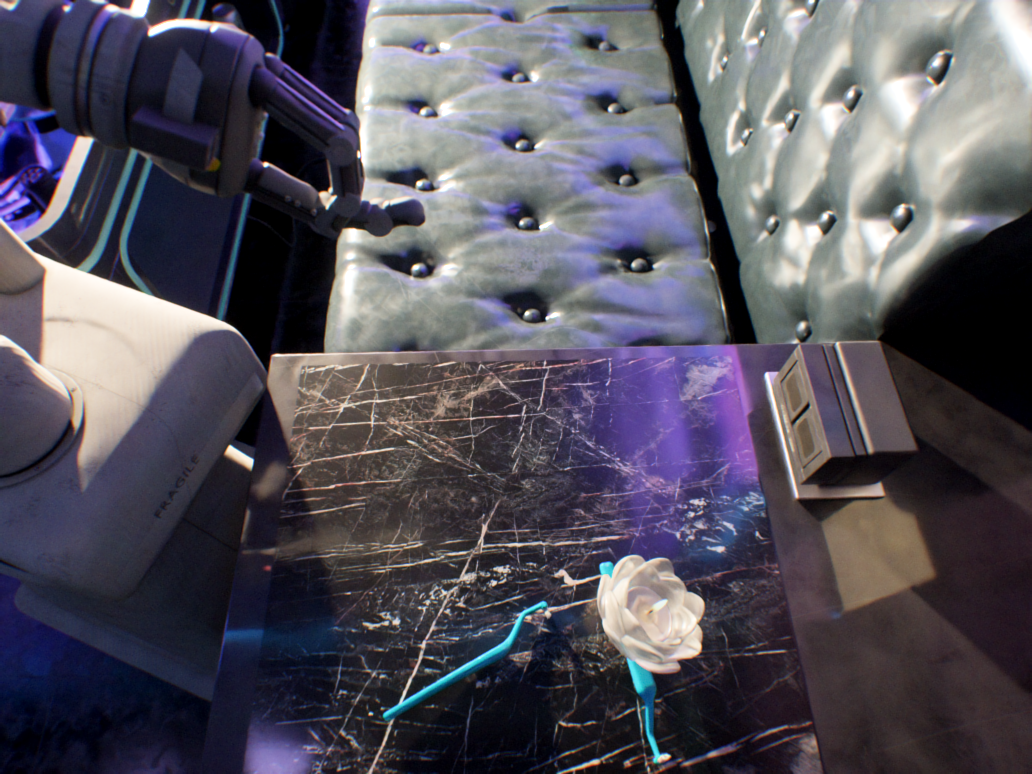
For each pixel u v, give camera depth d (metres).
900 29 0.684
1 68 0.274
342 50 1.968
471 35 1.313
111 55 0.274
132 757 1.084
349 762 0.540
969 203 0.597
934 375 0.715
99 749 1.090
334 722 0.554
